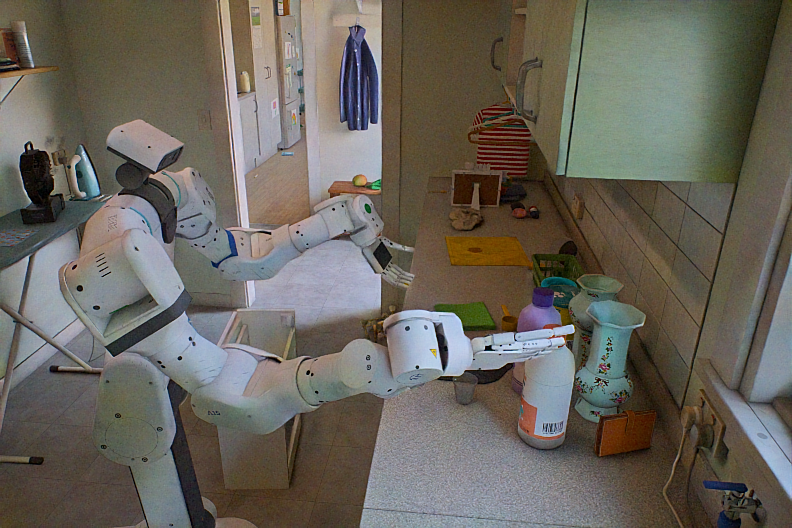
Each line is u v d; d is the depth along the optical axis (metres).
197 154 3.469
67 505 2.292
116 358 1.140
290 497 2.345
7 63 2.576
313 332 3.553
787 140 0.900
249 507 2.295
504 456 1.247
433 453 1.252
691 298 1.253
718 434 1.061
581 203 2.308
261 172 7.051
